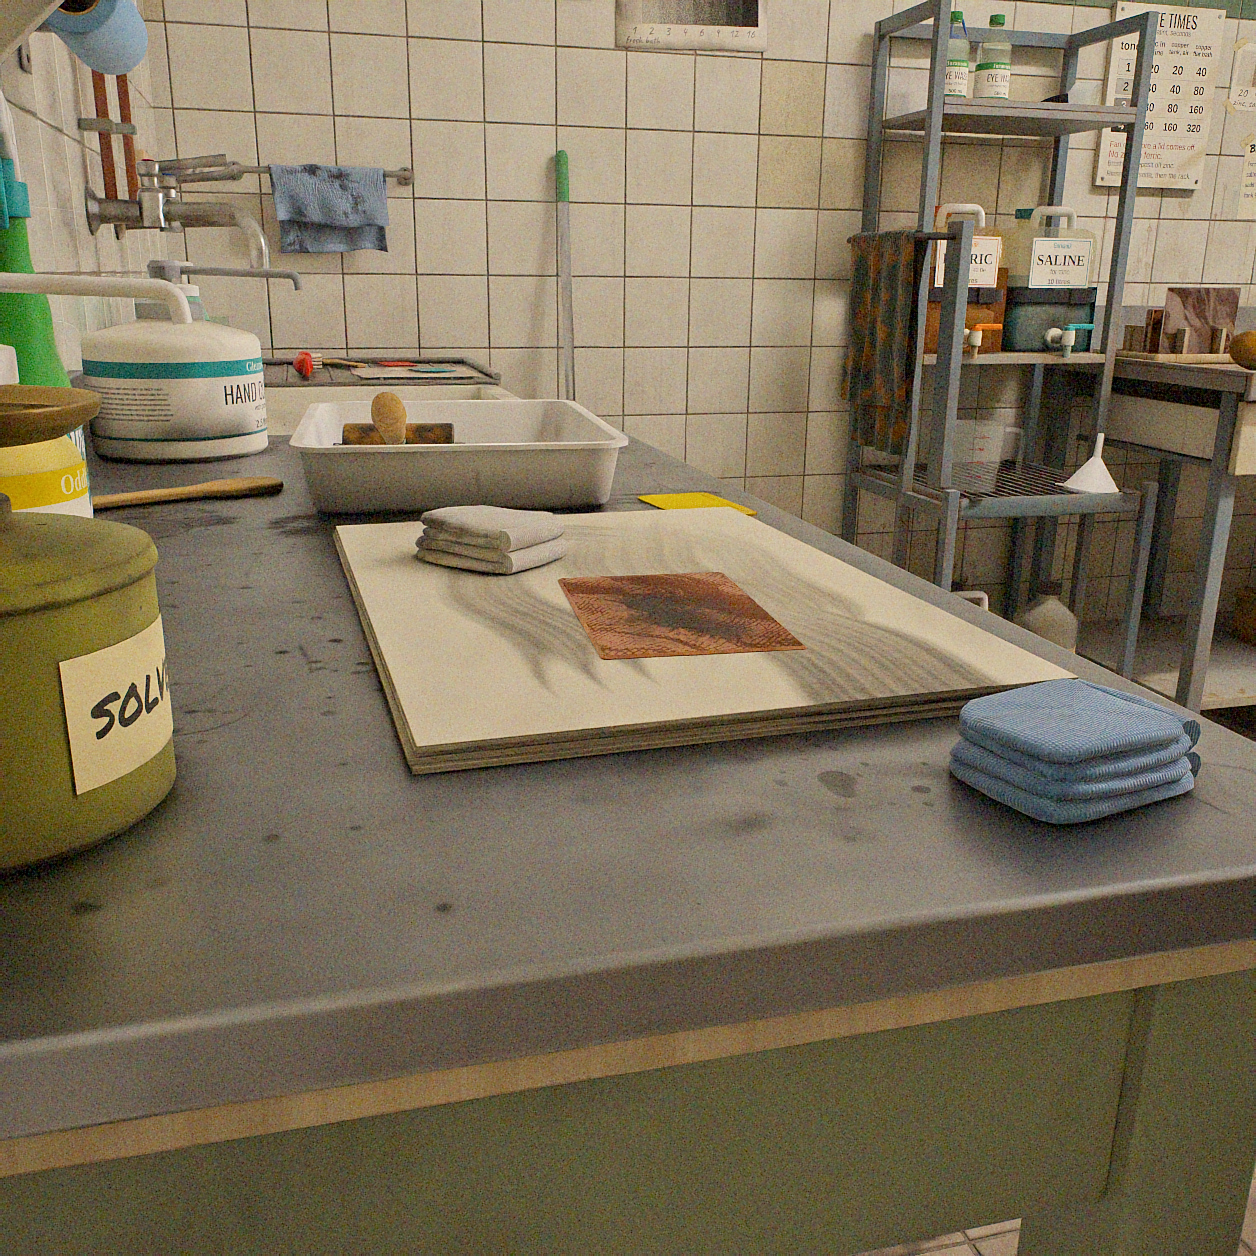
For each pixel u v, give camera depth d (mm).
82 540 387
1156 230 2959
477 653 548
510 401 1217
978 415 2971
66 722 366
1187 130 2878
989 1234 1397
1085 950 371
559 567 710
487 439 1218
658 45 2516
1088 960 373
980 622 650
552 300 2612
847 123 2674
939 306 2576
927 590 715
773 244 2708
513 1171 379
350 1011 309
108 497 926
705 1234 408
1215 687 2674
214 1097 305
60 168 1316
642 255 2636
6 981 313
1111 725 425
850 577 695
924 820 412
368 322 2523
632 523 838
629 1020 333
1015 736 419
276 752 464
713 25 2534
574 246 2592
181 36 2284
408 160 2453
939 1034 410
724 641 566
